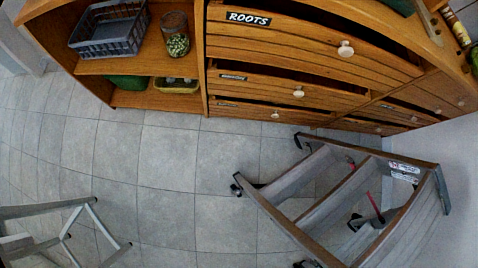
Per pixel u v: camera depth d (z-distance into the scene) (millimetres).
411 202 414
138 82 763
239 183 933
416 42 312
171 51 538
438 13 456
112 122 865
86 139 785
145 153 905
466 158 691
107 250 692
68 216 627
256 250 978
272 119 1021
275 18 333
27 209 183
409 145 1119
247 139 1088
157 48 566
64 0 129
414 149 1073
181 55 574
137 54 540
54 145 671
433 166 460
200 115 1036
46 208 301
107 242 707
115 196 797
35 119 601
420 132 1037
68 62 388
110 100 805
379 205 1265
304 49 440
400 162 562
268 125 1137
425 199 431
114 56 500
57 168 658
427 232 418
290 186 806
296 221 548
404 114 818
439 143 886
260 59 481
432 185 450
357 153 737
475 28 503
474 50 398
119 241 741
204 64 507
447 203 444
